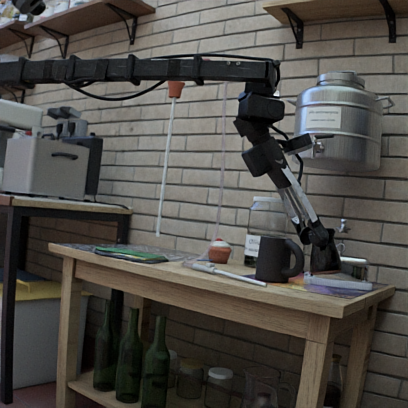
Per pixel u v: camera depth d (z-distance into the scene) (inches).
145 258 50.07
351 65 55.44
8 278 58.22
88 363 80.05
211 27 69.13
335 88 46.09
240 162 64.48
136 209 75.68
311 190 57.85
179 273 45.33
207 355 65.50
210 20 69.40
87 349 80.37
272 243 44.65
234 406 56.21
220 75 31.84
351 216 54.50
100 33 85.26
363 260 44.95
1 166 82.77
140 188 75.51
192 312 67.56
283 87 61.14
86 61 34.58
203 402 56.69
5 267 58.69
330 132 45.97
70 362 58.03
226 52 67.13
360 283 44.42
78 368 73.74
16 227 58.79
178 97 60.99
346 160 45.67
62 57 90.95
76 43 89.48
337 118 45.80
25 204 59.57
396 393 49.05
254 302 42.38
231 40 66.75
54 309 69.02
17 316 63.64
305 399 38.01
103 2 73.14
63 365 57.73
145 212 74.45
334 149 45.82
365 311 47.78
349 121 45.59
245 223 63.35
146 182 75.04
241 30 65.78
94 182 73.61
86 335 81.29
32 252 92.93
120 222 75.01
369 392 51.24
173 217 71.17
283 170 33.93
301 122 48.80
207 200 67.51
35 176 64.48
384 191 52.32
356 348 49.19
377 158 47.28
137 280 51.28
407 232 50.22
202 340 66.16
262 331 60.50
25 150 65.02
